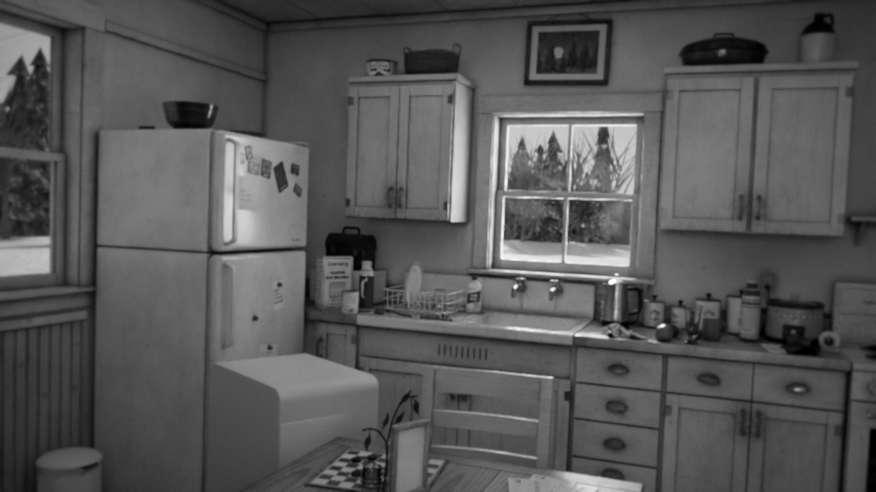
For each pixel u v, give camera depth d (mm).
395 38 4292
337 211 4456
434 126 3892
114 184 3302
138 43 3586
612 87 3877
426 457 1726
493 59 4094
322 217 4493
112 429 3350
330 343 3828
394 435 1642
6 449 3003
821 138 3265
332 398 2385
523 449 3490
